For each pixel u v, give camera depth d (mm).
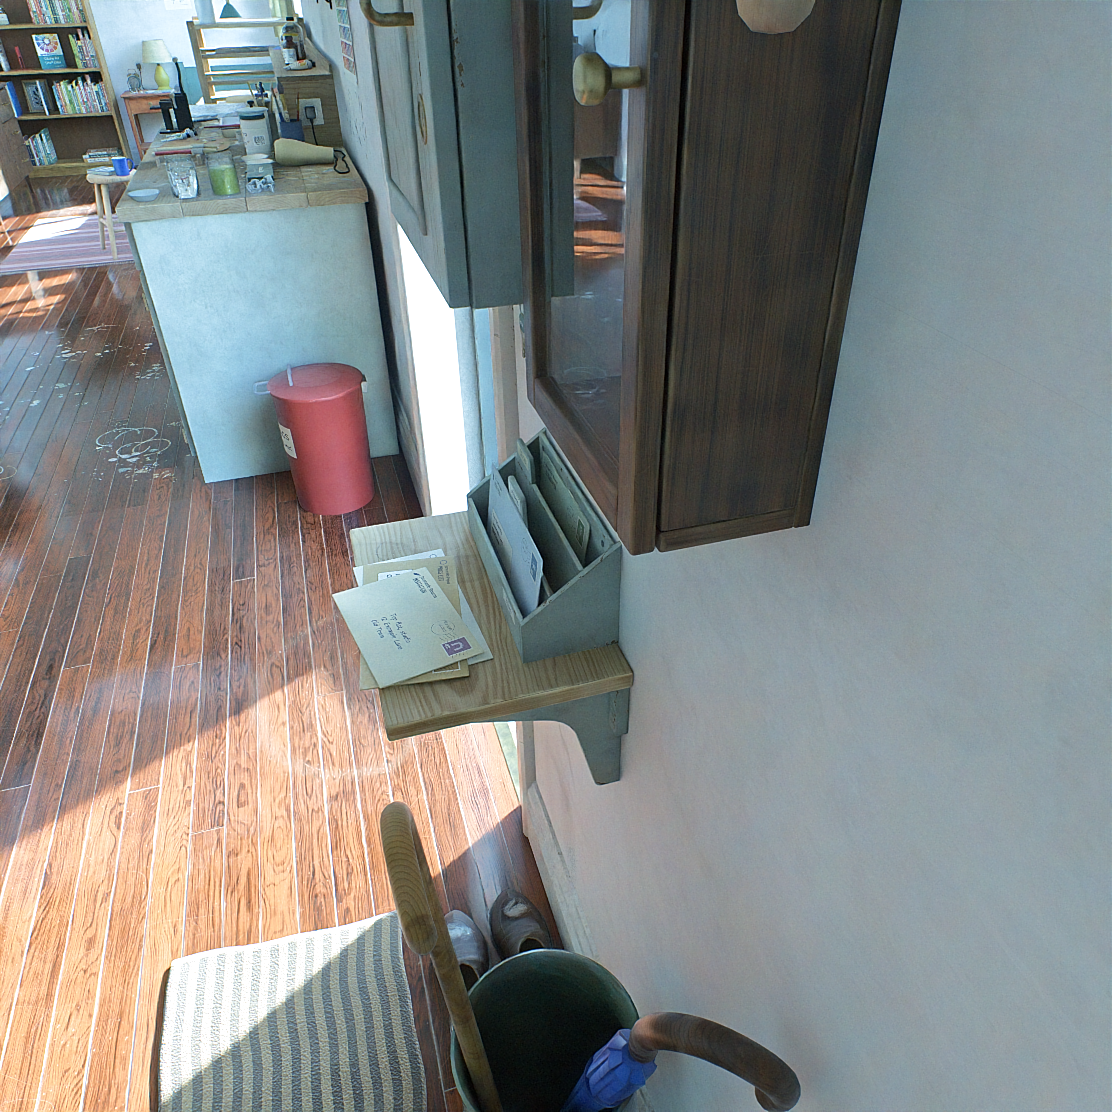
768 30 243
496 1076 1158
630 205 376
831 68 354
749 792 645
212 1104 1311
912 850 450
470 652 894
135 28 7308
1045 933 364
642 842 966
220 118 3549
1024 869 370
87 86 7228
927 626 404
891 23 351
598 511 899
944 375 363
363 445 2694
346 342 2804
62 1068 1366
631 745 938
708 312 398
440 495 2482
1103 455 295
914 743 431
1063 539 318
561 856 1483
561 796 1399
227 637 2245
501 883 1628
